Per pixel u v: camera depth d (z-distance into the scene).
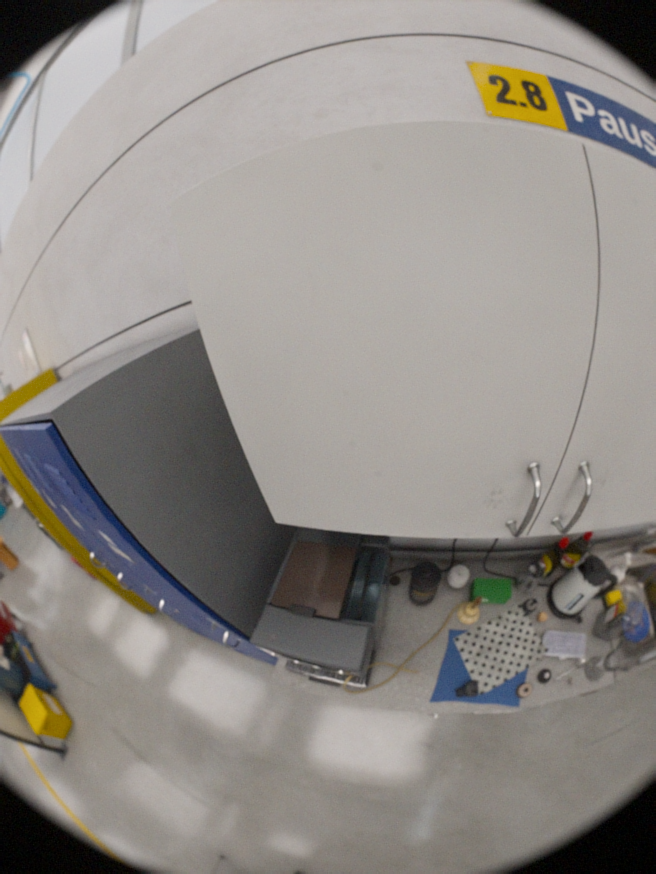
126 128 0.306
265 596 0.772
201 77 0.218
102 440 0.326
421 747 0.699
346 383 0.323
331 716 0.966
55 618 1.367
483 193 0.162
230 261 0.267
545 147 0.101
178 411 0.486
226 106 0.295
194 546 0.510
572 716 0.474
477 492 0.360
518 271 0.195
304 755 0.746
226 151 0.383
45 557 2.061
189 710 0.960
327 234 0.229
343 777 0.602
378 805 0.403
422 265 0.224
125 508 0.360
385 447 0.360
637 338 0.166
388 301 0.255
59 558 2.073
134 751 0.559
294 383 0.342
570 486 0.305
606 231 0.124
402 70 0.187
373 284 0.249
